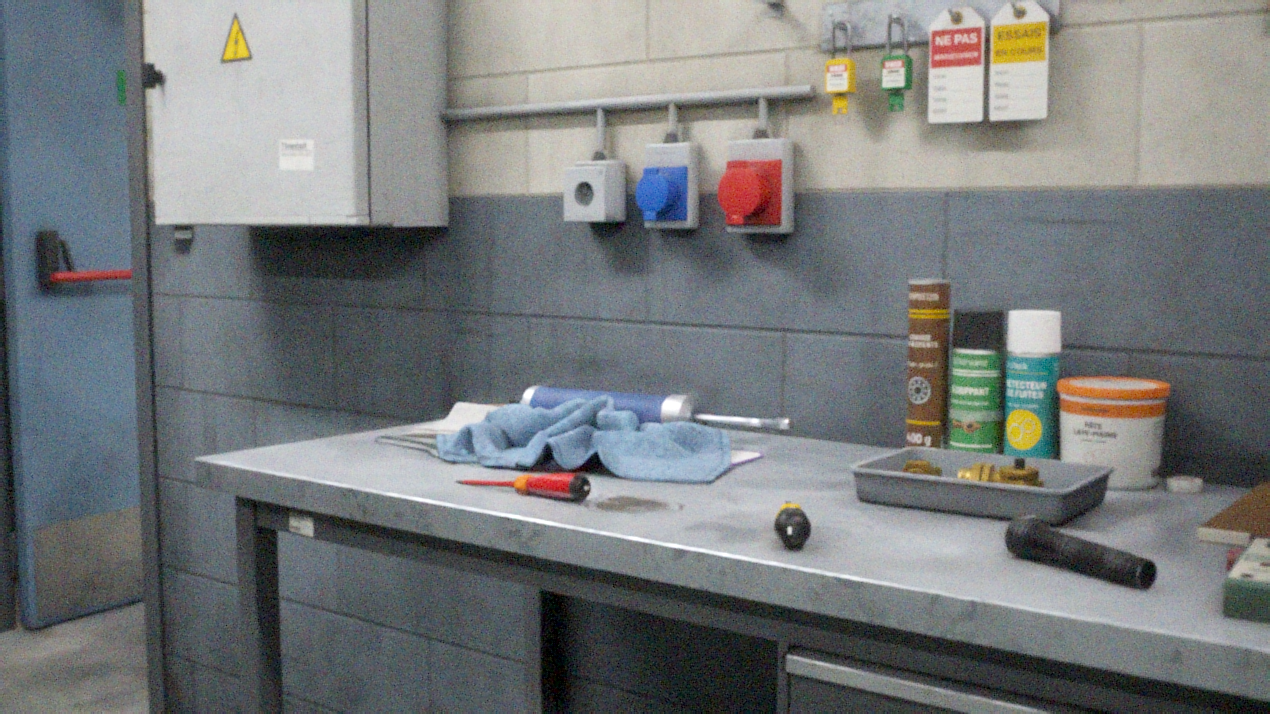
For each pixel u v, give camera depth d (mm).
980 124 1791
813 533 1381
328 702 2722
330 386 2638
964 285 1824
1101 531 1387
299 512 1756
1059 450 1761
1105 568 1184
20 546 3879
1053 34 1722
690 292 2099
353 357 2590
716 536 1367
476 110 2314
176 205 2541
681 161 2049
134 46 2933
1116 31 1673
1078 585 1181
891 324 1895
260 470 1727
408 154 2318
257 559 1819
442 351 2441
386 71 2268
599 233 2199
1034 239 1759
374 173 2262
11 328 3811
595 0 2166
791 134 1968
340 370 2616
